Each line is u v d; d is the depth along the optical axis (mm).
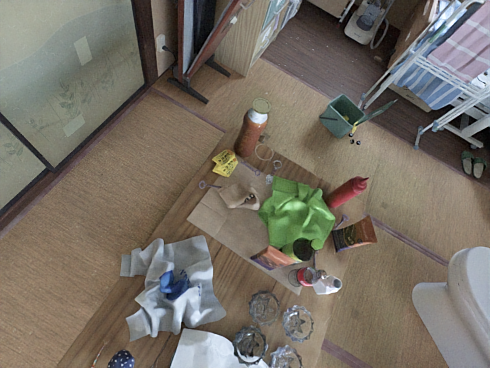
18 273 1242
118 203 1468
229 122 1855
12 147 1168
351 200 969
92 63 1277
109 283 1306
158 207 1508
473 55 1552
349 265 1622
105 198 1464
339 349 1415
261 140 1530
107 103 1542
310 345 743
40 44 998
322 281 752
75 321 1216
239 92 1986
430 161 2136
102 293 1283
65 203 1409
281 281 792
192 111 1822
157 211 1498
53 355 1151
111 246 1374
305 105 2082
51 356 1148
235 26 1757
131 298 693
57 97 1199
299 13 2551
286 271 807
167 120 1751
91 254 1340
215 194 857
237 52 1913
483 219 2013
